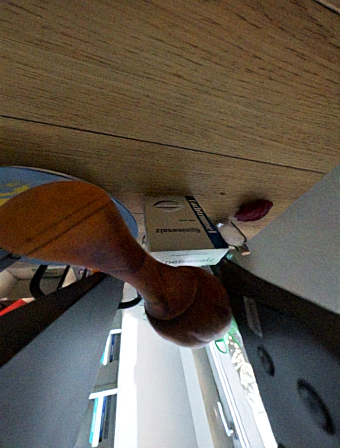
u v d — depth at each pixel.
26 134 0.165
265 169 0.240
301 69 0.152
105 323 0.066
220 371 1.090
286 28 0.130
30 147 0.176
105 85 0.143
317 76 0.158
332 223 0.481
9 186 0.180
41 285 1.723
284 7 0.121
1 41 0.117
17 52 0.122
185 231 0.178
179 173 0.227
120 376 1.034
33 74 0.132
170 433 1.069
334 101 0.178
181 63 0.138
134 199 0.254
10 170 0.157
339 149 0.229
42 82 0.137
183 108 0.165
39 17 0.111
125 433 1.037
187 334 0.065
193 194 0.262
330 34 0.136
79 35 0.119
